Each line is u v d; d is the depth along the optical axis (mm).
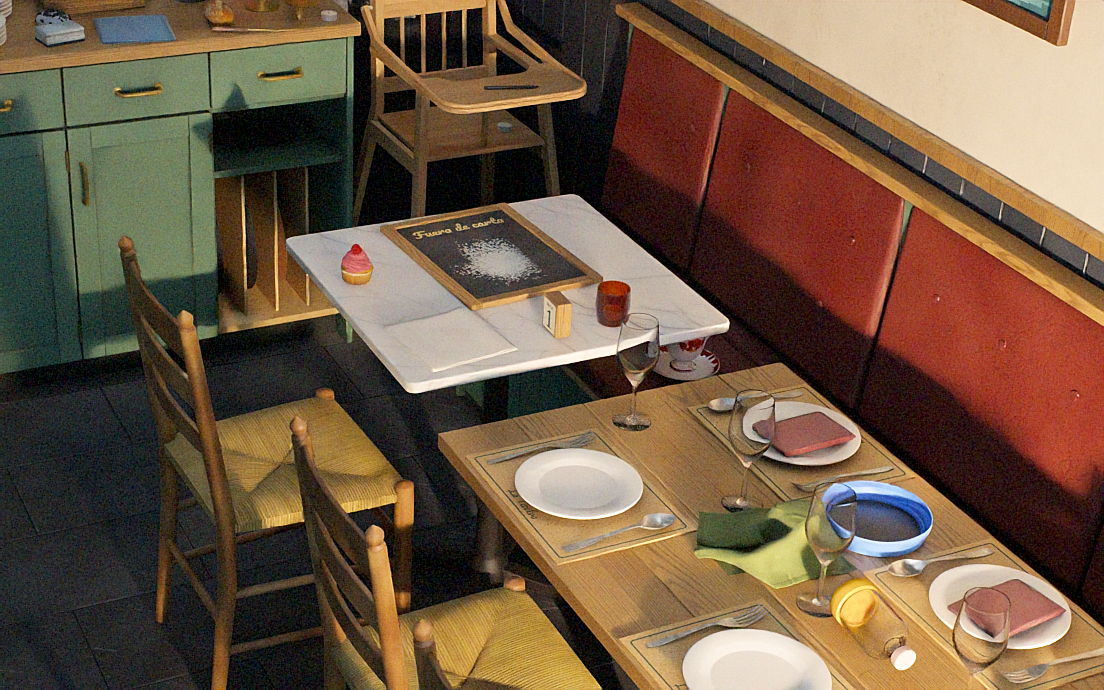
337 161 4816
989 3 3408
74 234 4548
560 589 2869
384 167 5456
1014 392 3454
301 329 5045
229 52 4514
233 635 3906
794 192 4011
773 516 2939
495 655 3182
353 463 3682
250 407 4725
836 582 2890
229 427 3772
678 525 2998
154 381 3598
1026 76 3390
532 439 3216
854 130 3871
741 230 4194
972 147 3560
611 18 4715
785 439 3199
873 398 3819
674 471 3149
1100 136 3248
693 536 2980
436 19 5313
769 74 4117
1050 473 3386
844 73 3887
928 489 3141
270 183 4820
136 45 4395
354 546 2778
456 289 3671
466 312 3593
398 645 2806
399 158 4837
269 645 3660
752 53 4163
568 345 3521
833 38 3900
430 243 3861
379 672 2885
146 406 4703
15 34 4416
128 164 4535
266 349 4995
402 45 4927
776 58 4056
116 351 4743
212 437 3377
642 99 4527
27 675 3758
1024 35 3376
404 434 4649
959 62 3551
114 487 4372
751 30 4154
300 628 3938
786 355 4079
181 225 4673
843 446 3212
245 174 5001
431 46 5345
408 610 3756
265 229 4927
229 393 4781
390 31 5265
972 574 2893
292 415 3830
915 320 3687
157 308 3348
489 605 3295
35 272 4553
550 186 4923
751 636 2722
